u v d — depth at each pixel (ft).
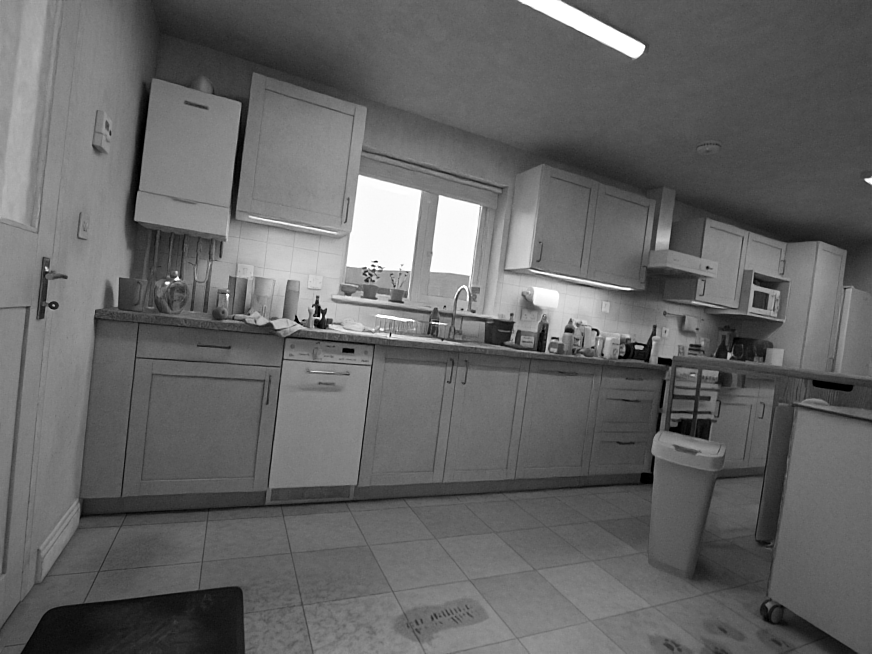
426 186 10.040
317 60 7.805
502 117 9.102
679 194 12.323
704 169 10.395
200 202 7.091
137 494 6.223
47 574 4.839
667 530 6.549
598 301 11.905
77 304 5.091
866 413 5.458
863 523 4.838
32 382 4.122
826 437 5.280
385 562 5.956
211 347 6.370
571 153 10.478
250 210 7.307
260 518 6.710
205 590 4.920
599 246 10.477
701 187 11.573
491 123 9.439
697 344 13.058
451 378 7.994
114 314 5.850
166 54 7.558
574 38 6.368
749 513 9.485
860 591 4.788
